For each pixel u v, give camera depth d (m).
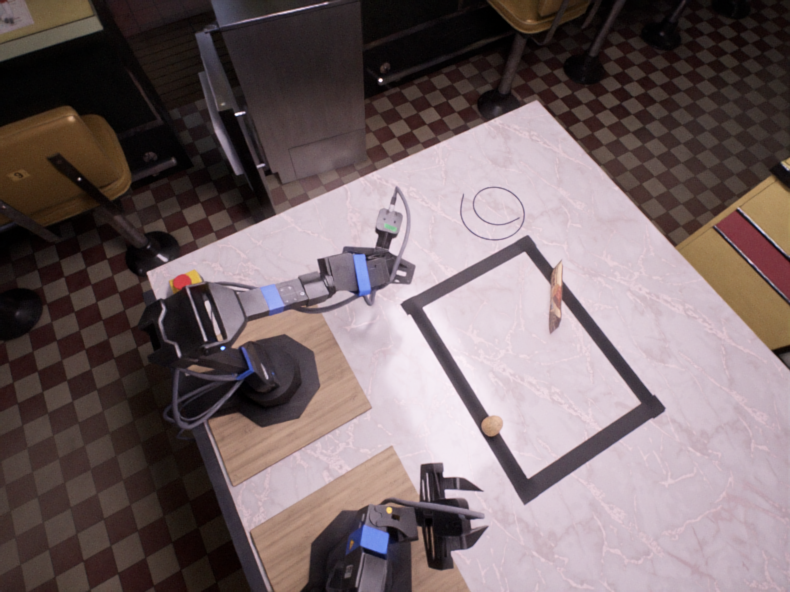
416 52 2.323
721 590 0.842
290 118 1.827
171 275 1.090
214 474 0.911
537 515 0.888
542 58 2.582
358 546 0.568
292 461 0.921
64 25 1.252
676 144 2.332
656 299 1.089
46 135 1.058
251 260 1.112
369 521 0.595
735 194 2.206
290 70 1.625
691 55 2.617
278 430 0.933
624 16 2.751
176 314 0.565
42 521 1.563
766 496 0.911
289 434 0.930
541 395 0.987
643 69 2.560
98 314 1.883
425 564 0.839
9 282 1.936
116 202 1.445
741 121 2.408
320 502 0.879
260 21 1.424
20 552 1.524
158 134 1.959
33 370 1.781
